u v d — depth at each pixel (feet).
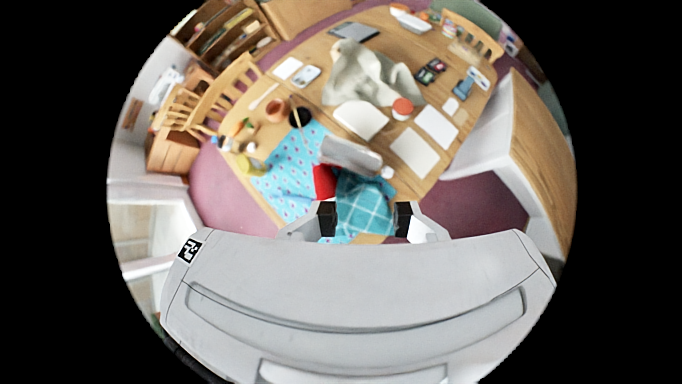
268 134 2.140
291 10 3.387
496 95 2.006
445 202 4.128
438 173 1.863
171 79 2.290
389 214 1.885
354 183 1.942
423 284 0.173
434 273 0.183
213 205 5.008
